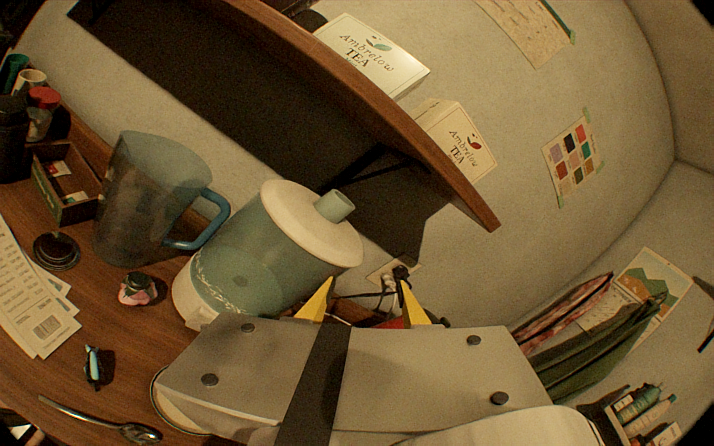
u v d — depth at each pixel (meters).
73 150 0.255
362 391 0.063
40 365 0.072
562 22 0.279
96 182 0.272
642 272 0.496
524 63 0.347
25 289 0.112
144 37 0.252
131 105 0.318
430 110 0.281
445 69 0.355
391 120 0.195
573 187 0.507
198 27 0.269
